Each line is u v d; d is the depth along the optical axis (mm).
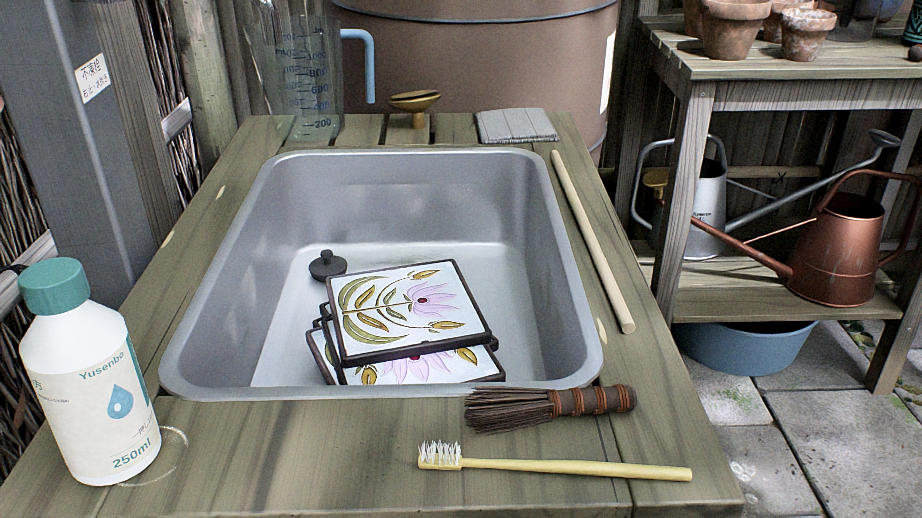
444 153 951
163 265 712
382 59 1163
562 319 701
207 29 1112
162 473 483
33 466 489
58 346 417
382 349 732
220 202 831
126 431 459
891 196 1834
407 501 463
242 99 1781
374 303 803
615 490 470
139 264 746
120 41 945
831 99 1266
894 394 1645
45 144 651
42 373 419
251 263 801
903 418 1579
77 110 635
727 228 1752
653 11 1575
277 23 629
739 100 1262
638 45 1598
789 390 1671
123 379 446
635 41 1609
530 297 905
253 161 932
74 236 702
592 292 668
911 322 1531
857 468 1457
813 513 1368
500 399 516
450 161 957
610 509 462
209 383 653
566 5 1115
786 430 1549
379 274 854
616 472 475
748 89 1252
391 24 1121
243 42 1707
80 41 633
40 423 1230
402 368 725
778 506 1377
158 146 1040
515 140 979
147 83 1005
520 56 1123
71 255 714
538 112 1057
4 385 1071
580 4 1131
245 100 1786
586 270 701
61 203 683
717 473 482
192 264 713
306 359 819
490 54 1113
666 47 1339
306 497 466
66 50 610
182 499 465
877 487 1415
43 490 471
